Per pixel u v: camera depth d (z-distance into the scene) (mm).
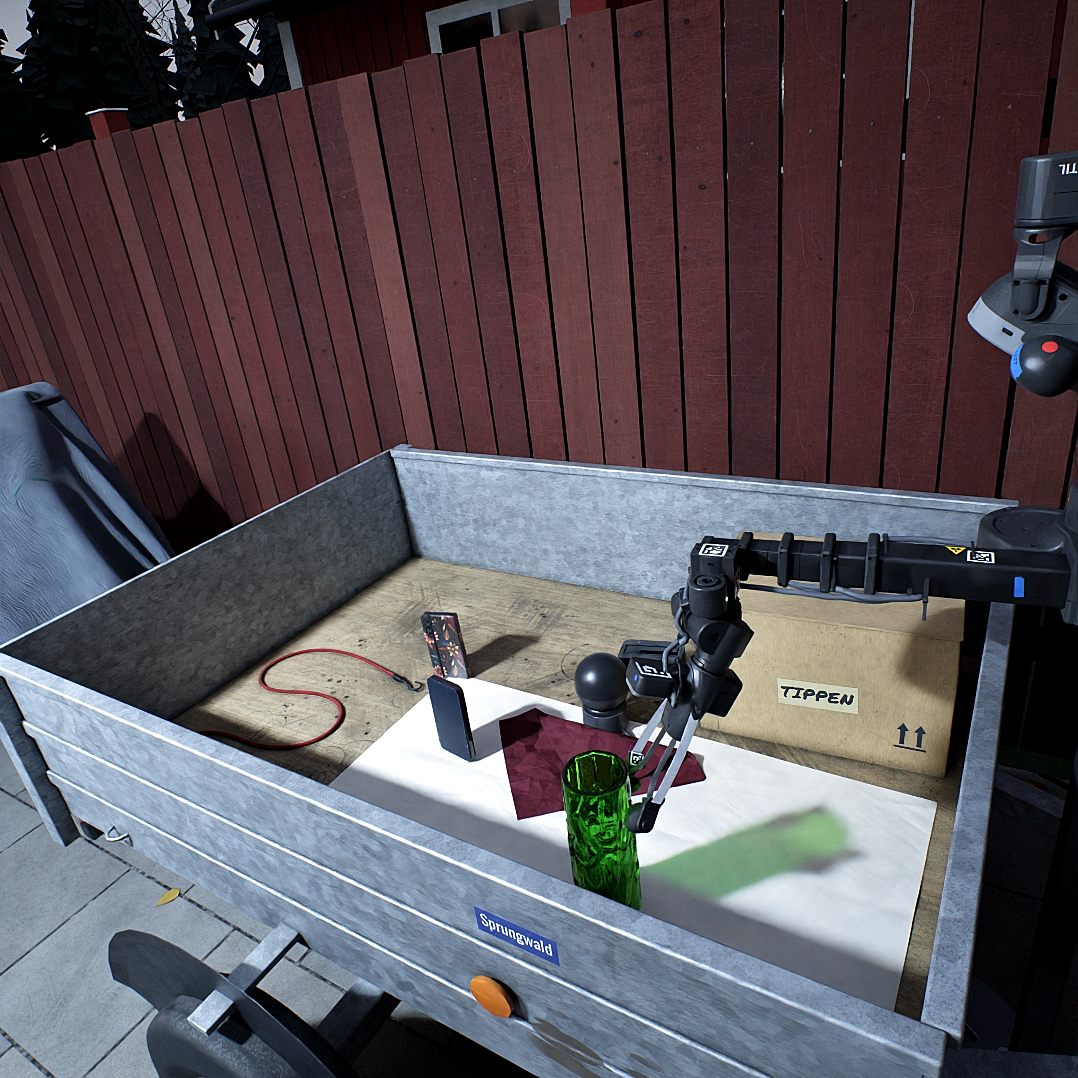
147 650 1580
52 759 1363
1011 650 1796
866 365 1700
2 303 3438
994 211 1464
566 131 1822
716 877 1123
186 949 1717
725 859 1149
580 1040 834
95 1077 1476
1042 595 825
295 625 1907
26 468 2295
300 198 2318
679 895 1103
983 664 978
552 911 739
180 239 2662
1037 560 831
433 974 939
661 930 694
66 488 2393
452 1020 975
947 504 1422
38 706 1283
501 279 2079
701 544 948
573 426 2159
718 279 1784
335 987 1594
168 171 2554
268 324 2615
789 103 1565
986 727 876
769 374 1817
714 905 1081
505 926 799
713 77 1614
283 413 2768
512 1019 878
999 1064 923
